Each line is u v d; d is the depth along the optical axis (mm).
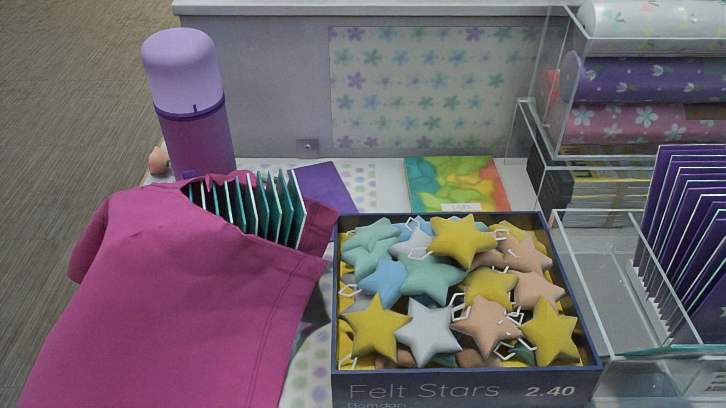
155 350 399
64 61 2363
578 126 499
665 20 438
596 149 577
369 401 405
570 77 485
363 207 601
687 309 427
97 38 2535
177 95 485
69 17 2714
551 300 415
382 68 591
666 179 455
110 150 1874
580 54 468
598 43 445
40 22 2668
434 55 581
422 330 395
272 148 660
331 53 579
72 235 1563
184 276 395
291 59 584
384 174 646
